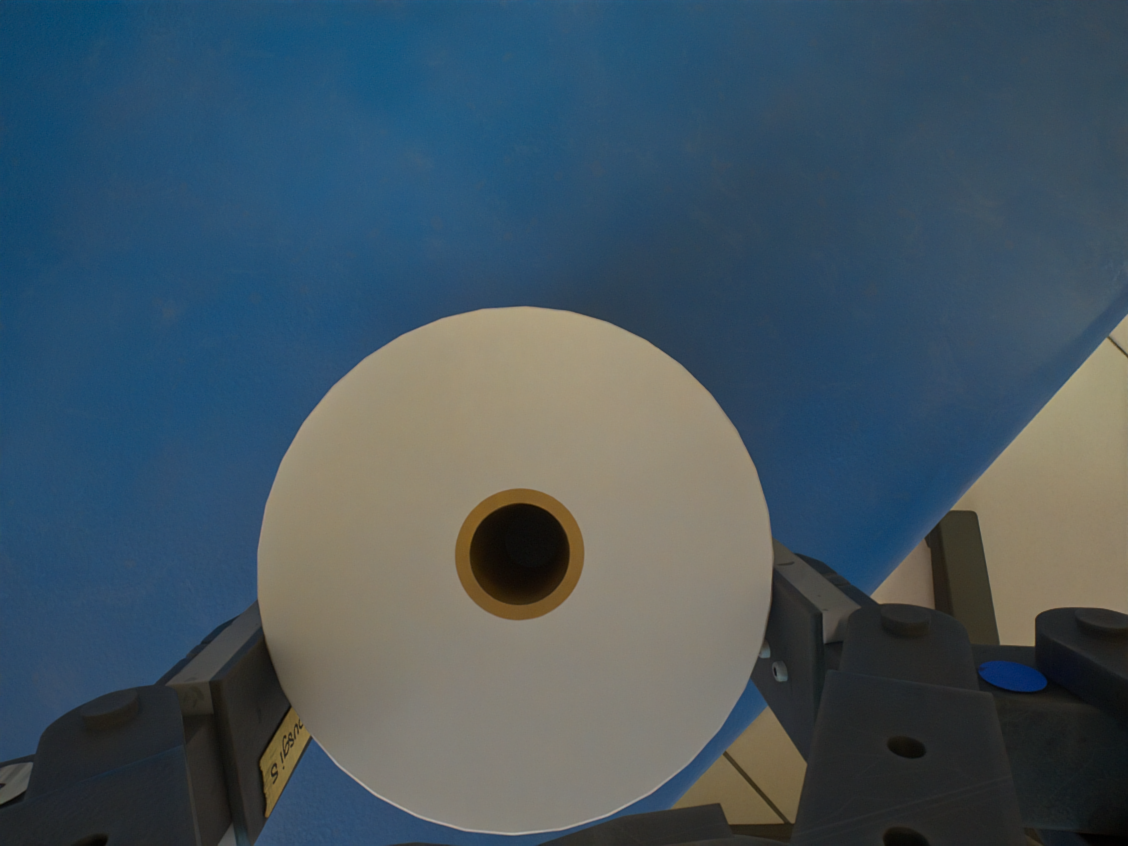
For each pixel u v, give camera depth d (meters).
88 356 0.170
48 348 0.169
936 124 0.195
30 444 0.165
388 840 0.152
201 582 0.161
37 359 0.169
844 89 0.196
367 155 0.184
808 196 0.189
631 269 0.182
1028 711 0.062
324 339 0.174
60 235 0.175
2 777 0.063
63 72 0.184
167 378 0.170
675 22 0.197
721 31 0.198
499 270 0.180
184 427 0.167
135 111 0.183
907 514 0.174
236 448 0.167
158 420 0.167
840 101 0.195
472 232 0.181
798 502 0.172
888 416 0.178
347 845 0.151
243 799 0.075
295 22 0.191
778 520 0.171
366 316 0.175
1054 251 0.190
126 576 0.160
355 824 0.152
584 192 0.185
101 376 0.169
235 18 0.190
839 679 0.052
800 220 0.187
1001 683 0.065
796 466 0.174
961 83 0.199
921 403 0.179
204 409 0.169
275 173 0.182
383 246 0.179
